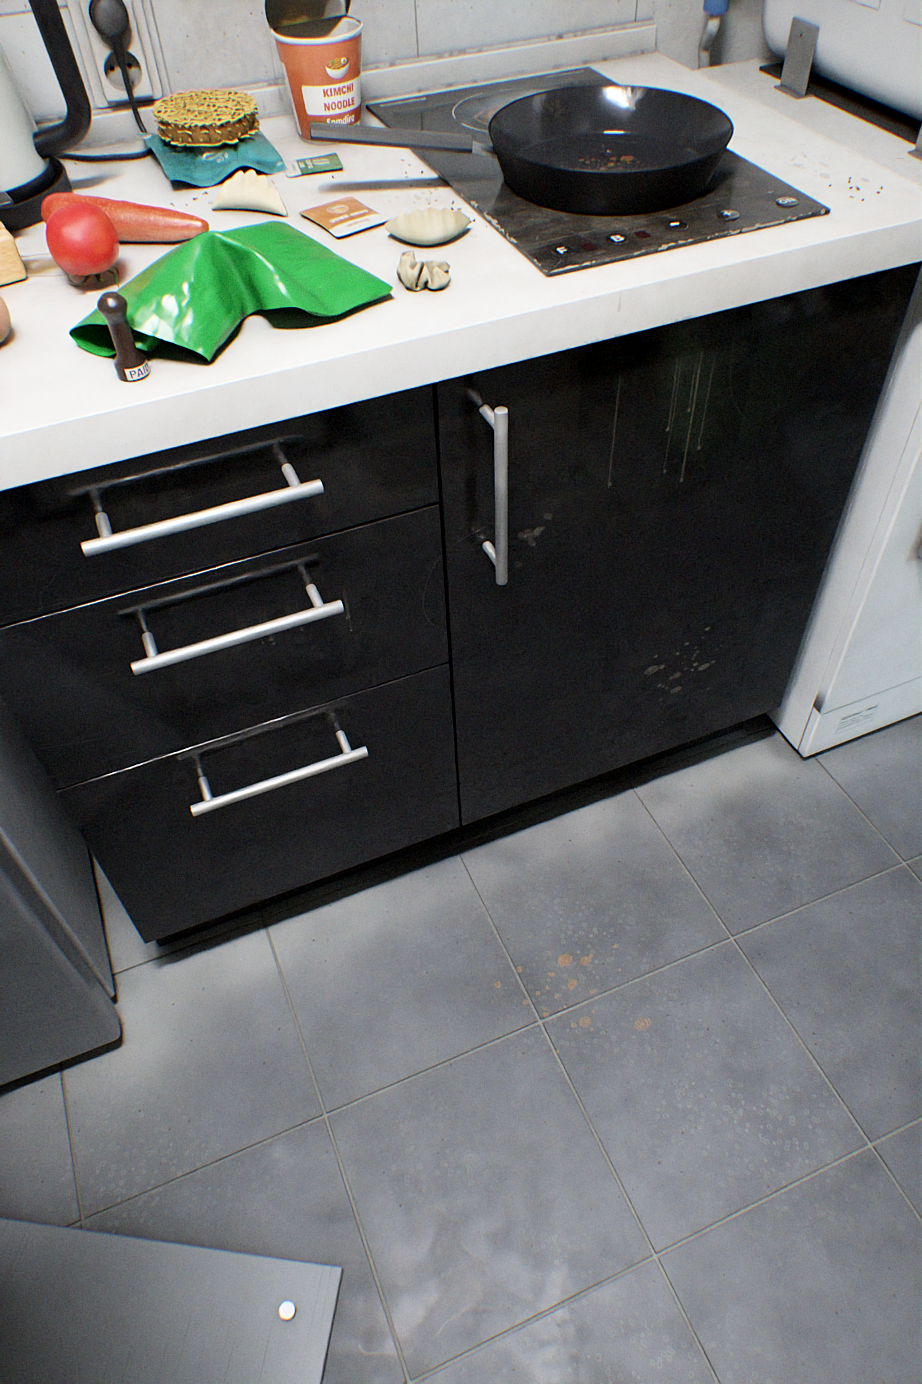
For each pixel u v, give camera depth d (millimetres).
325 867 1294
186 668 959
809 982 1321
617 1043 1272
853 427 1110
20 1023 1138
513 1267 1103
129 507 813
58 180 975
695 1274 1094
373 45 1150
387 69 1166
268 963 1362
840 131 1122
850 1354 1040
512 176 941
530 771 1333
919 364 1082
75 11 1012
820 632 1407
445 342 803
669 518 1091
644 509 1065
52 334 809
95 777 1015
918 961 1337
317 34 1070
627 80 1202
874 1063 1246
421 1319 1072
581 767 1378
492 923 1396
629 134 1050
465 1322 1069
